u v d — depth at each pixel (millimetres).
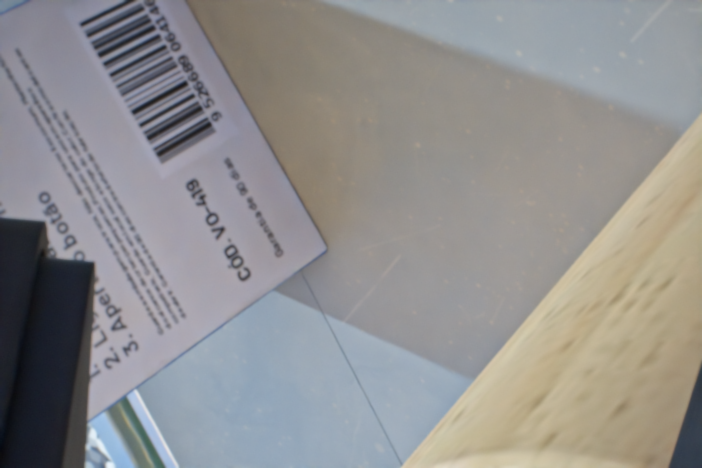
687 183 172
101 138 351
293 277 397
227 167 372
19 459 54
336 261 386
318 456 423
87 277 63
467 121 345
